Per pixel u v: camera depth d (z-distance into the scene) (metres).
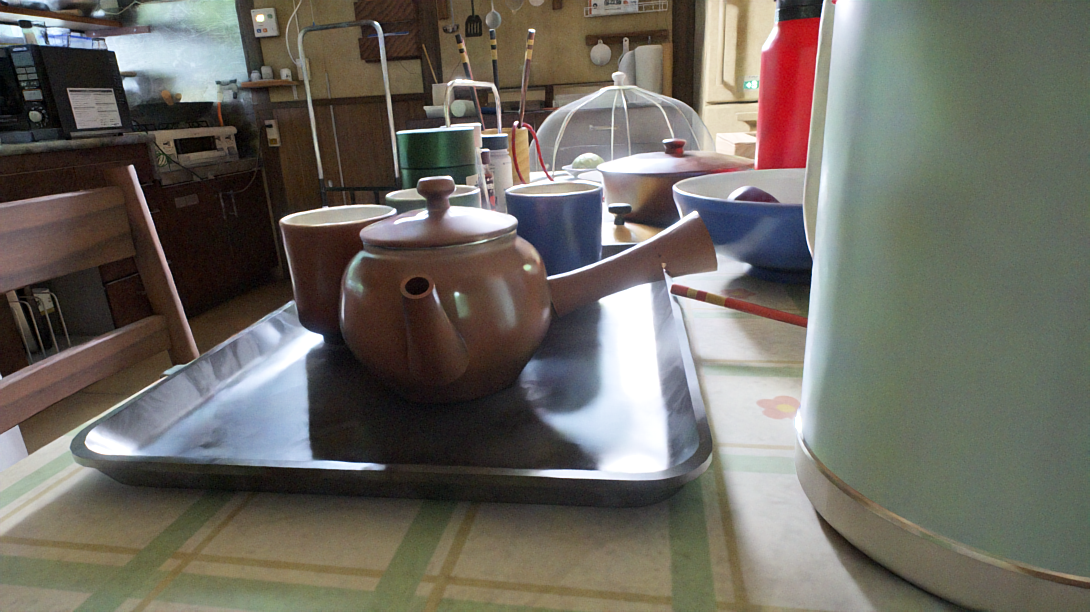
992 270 0.154
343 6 3.059
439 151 0.600
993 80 0.145
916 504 0.182
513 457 0.270
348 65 3.144
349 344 0.312
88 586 0.215
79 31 3.293
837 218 0.196
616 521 0.232
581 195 0.439
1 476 0.286
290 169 3.377
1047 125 0.140
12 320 2.077
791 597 0.193
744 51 2.131
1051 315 0.149
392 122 2.341
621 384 0.332
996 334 0.157
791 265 0.452
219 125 3.371
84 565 0.225
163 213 2.718
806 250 0.435
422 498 0.246
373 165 3.284
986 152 0.149
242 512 0.250
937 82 0.155
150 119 3.365
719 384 0.335
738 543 0.217
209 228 3.002
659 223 0.746
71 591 0.213
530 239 0.450
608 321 0.427
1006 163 0.147
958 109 0.152
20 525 0.250
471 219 0.309
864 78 0.177
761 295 0.475
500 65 3.011
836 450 0.207
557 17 2.898
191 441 0.299
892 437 0.185
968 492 0.171
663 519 0.231
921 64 0.158
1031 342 0.152
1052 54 0.136
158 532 0.241
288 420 0.314
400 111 3.169
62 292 2.468
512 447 0.278
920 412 0.176
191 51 3.270
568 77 2.972
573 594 0.199
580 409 0.308
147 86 3.376
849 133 0.186
